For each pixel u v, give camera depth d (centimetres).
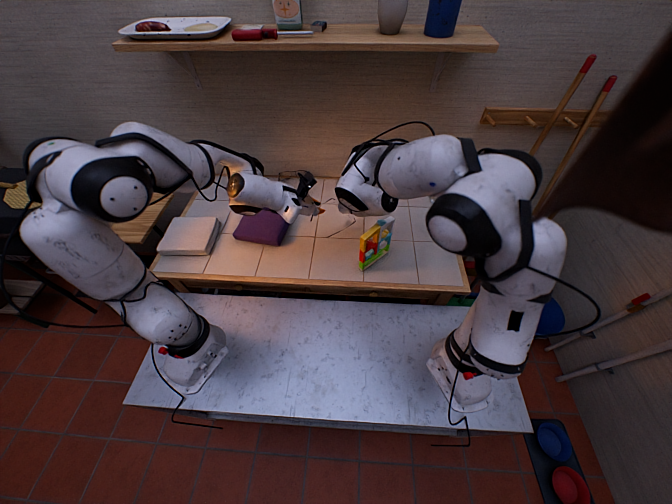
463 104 100.2
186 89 102.0
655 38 80.3
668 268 96.5
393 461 121.4
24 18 86.2
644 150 11.9
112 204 39.6
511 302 45.7
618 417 112.1
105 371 146.8
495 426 75.0
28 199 102.6
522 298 43.9
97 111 111.2
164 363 80.1
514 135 108.5
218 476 118.8
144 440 127.2
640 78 12.7
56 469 120.4
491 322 51.5
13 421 132.1
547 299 43.3
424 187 46.1
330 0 78.7
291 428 129.8
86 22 86.3
